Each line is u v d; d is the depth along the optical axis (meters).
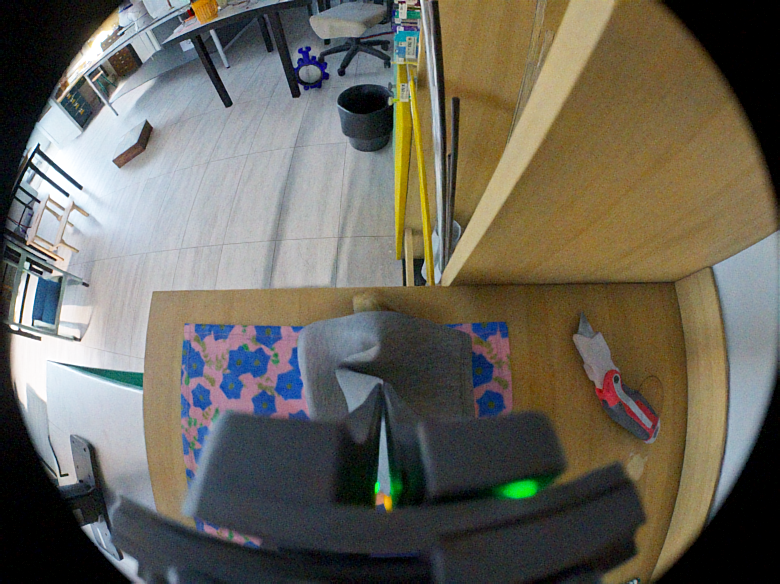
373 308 0.180
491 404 0.192
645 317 0.213
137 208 1.303
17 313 0.746
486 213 0.128
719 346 0.148
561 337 0.208
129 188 1.363
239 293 0.216
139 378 0.423
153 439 0.173
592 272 0.194
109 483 0.159
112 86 2.185
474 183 0.623
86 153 1.605
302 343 0.177
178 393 0.189
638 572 0.114
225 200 1.292
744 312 0.124
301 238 1.222
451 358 0.197
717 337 0.152
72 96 1.362
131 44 1.700
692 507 0.112
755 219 0.072
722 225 0.093
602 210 0.105
